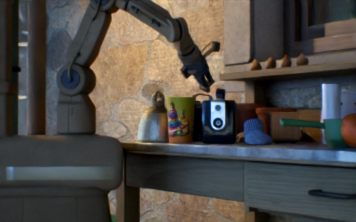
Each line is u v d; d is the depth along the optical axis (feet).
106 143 6.089
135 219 7.178
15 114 14.188
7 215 5.944
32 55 6.743
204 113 6.251
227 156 5.531
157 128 6.711
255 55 8.532
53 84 13.409
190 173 6.162
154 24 6.130
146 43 10.534
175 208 9.795
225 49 8.884
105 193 6.140
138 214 7.197
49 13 13.604
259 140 5.874
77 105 6.231
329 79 7.386
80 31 6.310
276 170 5.189
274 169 5.208
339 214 4.665
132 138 10.805
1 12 6.182
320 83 7.495
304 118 7.316
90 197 6.063
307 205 4.916
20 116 18.811
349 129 4.617
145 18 6.185
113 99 11.369
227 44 8.850
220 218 8.973
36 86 6.737
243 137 6.670
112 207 11.348
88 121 6.277
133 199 7.168
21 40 18.855
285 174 5.107
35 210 5.968
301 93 7.737
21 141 6.023
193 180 6.122
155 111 6.771
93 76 6.430
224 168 5.754
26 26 18.935
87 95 6.431
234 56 8.728
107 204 6.186
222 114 6.206
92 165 6.062
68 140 6.072
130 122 10.859
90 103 6.387
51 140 6.057
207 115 6.247
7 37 6.201
